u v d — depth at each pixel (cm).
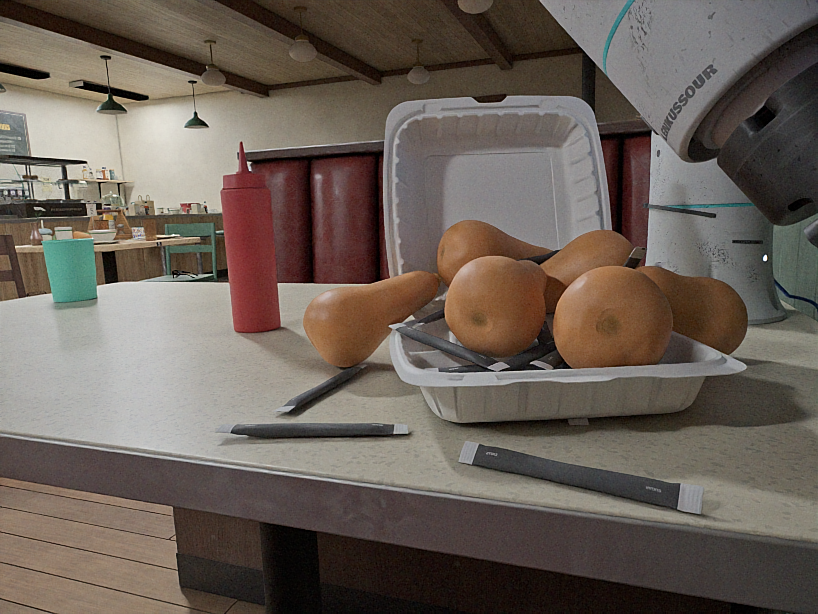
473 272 37.2
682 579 23.8
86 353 57.2
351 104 823.6
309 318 46.3
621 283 32.3
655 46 29.8
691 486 24.5
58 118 864.8
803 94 26.5
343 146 148.3
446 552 27.3
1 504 185.2
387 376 45.6
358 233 149.3
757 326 58.5
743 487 26.2
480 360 36.8
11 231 549.7
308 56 542.3
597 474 26.2
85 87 802.6
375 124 816.8
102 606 134.6
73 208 622.8
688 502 24.2
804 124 26.4
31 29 524.4
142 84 825.7
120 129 965.9
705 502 25.0
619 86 34.0
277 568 71.6
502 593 111.9
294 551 71.4
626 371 31.9
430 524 27.3
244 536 131.2
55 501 185.9
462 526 26.7
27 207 574.2
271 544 71.3
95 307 87.2
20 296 265.3
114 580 144.1
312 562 73.5
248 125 884.4
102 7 521.0
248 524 130.2
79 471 34.7
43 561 153.3
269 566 72.0
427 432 33.9
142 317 76.9
